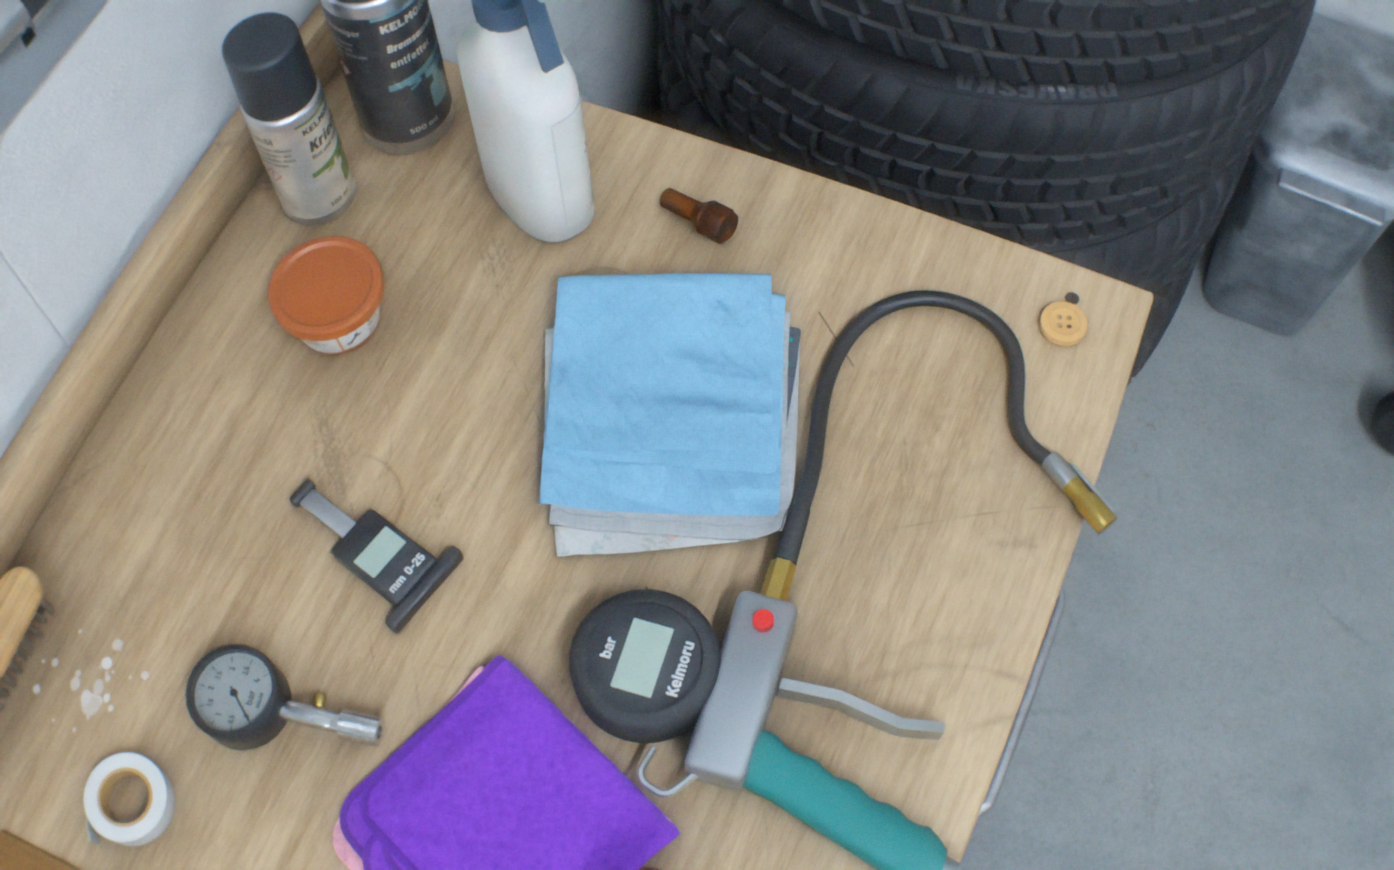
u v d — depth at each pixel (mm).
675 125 1509
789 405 842
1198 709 1649
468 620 791
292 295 843
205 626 790
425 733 754
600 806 730
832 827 711
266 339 876
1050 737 1640
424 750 749
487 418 848
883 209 913
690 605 760
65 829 734
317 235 912
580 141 832
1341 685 1655
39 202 755
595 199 920
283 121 818
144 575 805
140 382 864
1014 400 836
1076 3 1019
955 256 896
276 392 859
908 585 797
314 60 942
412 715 766
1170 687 1663
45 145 741
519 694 756
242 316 885
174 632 788
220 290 894
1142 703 1655
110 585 802
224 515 822
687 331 853
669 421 830
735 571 802
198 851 730
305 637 787
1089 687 1666
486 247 904
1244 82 1187
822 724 761
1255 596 1713
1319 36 1633
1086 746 1633
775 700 768
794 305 881
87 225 808
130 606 796
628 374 845
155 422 851
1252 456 1802
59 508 825
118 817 738
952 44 1089
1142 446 1811
